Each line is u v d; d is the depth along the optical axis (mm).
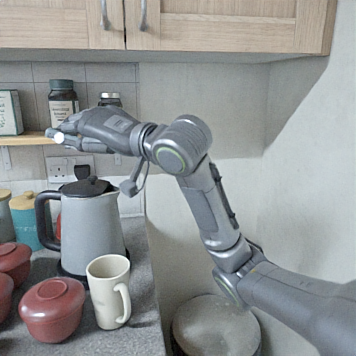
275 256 1007
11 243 675
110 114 511
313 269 798
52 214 988
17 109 810
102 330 552
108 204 658
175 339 948
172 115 967
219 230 518
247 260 575
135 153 472
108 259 580
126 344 523
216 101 979
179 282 1167
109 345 521
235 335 929
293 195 877
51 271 727
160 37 597
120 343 525
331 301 326
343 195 672
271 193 1012
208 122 995
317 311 335
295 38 643
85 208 630
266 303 449
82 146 504
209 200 478
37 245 813
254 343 921
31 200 805
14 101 790
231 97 983
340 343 279
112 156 965
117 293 526
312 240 796
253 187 1098
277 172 964
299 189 845
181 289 1178
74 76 875
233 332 938
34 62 846
